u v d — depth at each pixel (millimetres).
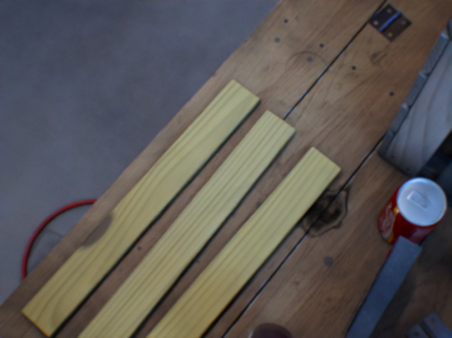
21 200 1913
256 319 908
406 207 839
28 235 1878
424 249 936
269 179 976
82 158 1953
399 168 968
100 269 924
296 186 959
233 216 958
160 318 911
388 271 804
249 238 935
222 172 968
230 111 1001
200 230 940
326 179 962
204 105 1017
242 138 998
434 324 901
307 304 913
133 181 978
